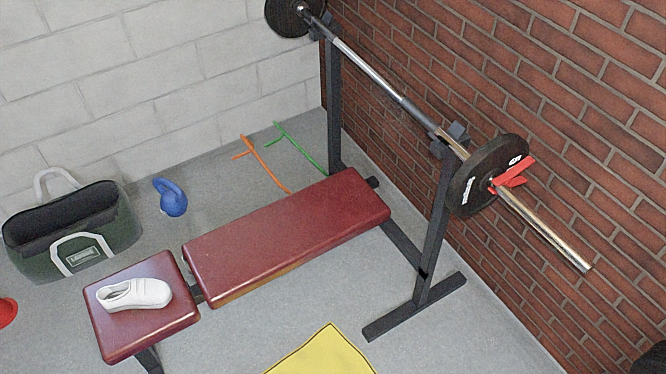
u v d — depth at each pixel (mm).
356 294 1972
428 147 1946
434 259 1638
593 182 1296
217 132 2469
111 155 2223
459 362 1782
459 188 1049
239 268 1541
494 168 1087
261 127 2608
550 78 1281
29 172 2058
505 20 1333
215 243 1605
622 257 1312
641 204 1192
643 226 1213
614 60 1100
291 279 2023
